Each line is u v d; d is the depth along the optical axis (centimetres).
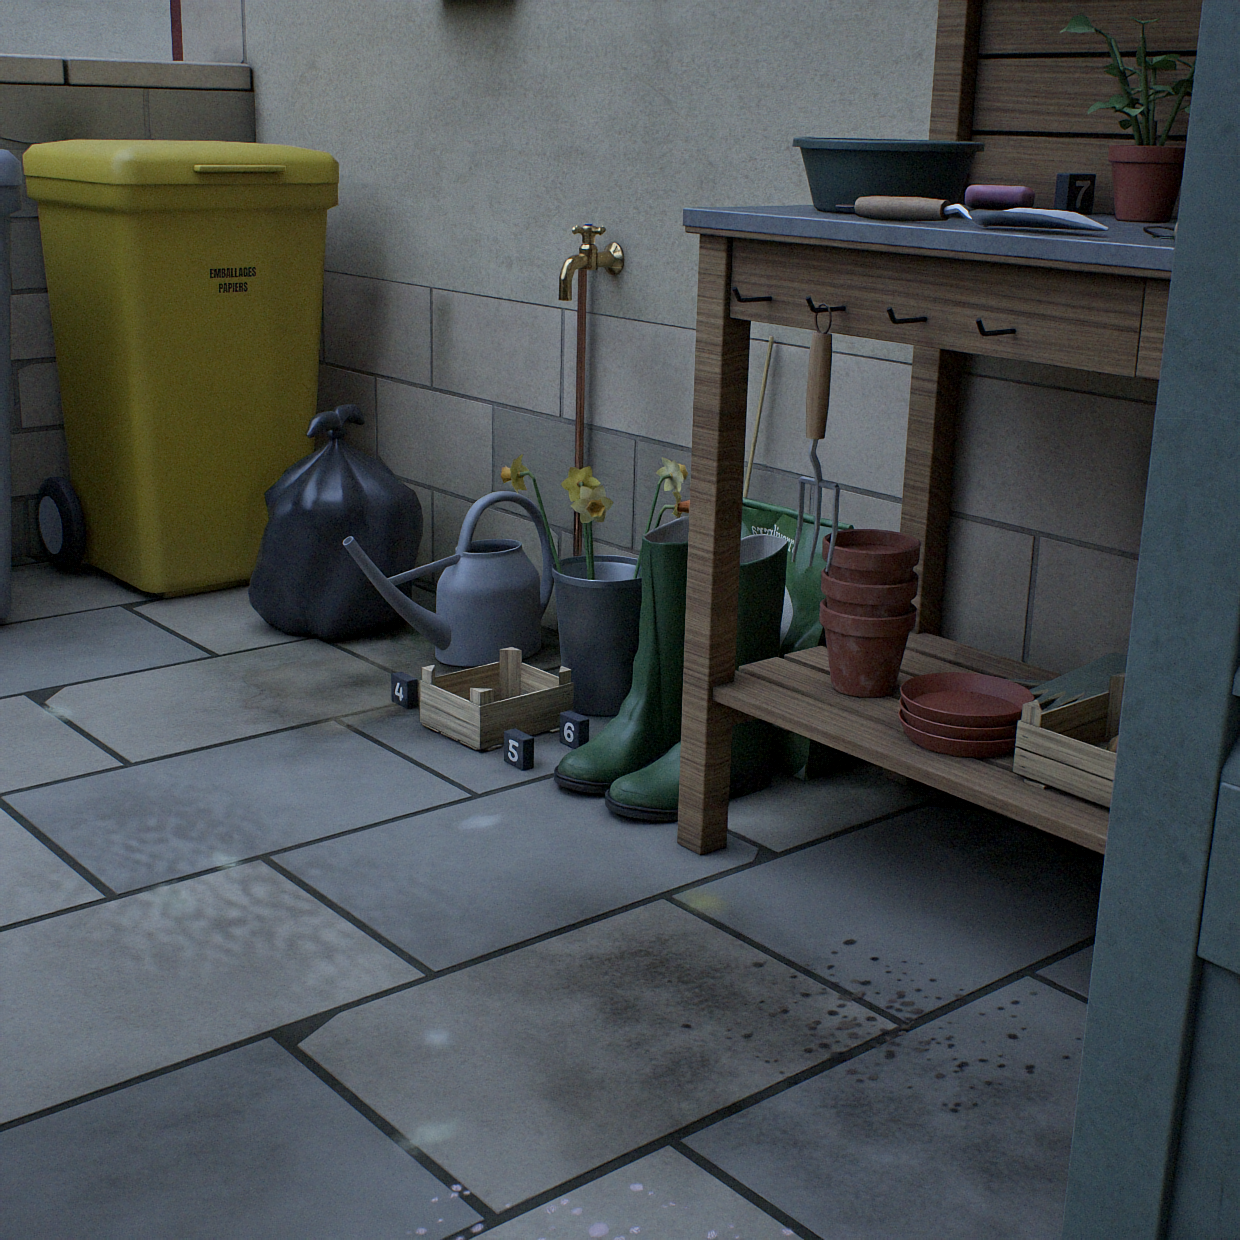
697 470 216.7
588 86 292.8
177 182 312.7
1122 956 74.4
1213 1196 73.4
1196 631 68.9
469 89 319.3
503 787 251.0
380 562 310.0
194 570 342.1
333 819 237.9
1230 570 67.2
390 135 342.2
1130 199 198.7
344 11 347.8
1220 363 66.1
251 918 208.3
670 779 241.2
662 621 252.5
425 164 334.4
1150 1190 75.2
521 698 266.7
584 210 299.1
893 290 188.2
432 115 329.9
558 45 297.2
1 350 303.6
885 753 200.8
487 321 327.0
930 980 196.9
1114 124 212.7
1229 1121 72.1
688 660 224.2
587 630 275.7
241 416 338.2
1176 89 199.2
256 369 337.2
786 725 213.1
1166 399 68.3
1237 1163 72.2
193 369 328.5
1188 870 71.0
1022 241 170.2
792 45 255.1
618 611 274.5
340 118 355.6
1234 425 66.1
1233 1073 71.6
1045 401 230.4
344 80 352.1
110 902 211.6
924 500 242.8
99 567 355.8
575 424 306.4
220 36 389.3
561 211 304.1
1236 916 69.5
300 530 309.0
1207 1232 74.0
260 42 375.9
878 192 198.5
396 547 313.7
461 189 326.5
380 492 311.9
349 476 311.3
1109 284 166.9
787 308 201.2
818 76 252.1
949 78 227.4
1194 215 66.0
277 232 331.0
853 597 214.3
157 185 311.0
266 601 318.6
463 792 248.5
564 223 304.0
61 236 334.1
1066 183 210.2
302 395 345.6
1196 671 69.2
